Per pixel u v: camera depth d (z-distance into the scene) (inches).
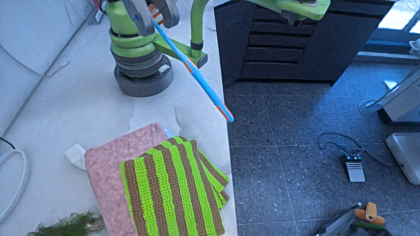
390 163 59.31
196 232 13.66
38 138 18.00
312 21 55.56
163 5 7.77
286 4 8.37
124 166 12.58
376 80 84.57
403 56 90.30
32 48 21.31
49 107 20.34
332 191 53.43
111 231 12.41
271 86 78.26
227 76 65.73
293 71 72.45
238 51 60.71
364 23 55.87
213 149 18.18
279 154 59.98
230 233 14.04
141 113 20.35
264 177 55.37
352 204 51.32
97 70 24.21
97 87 22.40
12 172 15.54
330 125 67.64
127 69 19.34
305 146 62.05
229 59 59.47
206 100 21.81
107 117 19.86
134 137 15.40
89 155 14.46
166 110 20.72
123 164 12.62
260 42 61.52
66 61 25.16
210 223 14.04
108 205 12.79
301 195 52.56
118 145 14.98
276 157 59.33
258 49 63.75
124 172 12.48
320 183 54.76
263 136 63.73
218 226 14.11
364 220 43.62
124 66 18.95
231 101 72.36
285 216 49.17
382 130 67.31
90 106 20.65
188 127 19.54
